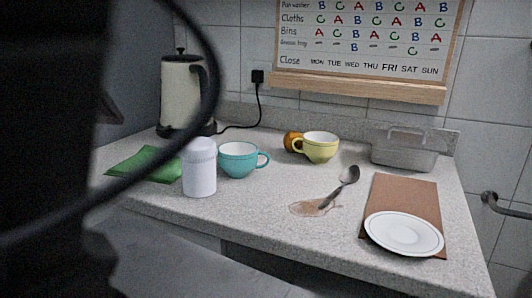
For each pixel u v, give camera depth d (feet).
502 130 2.633
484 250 3.010
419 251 1.530
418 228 1.716
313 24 2.894
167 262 1.518
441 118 2.782
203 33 0.530
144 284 1.386
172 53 3.538
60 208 0.535
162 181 2.193
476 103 2.642
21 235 0.480
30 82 0.345
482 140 2.714
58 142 0.430
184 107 2.908
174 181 2.231
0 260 0.482
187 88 2.871
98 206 0.502
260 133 3.244
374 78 2.846
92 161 0.505
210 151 1.954
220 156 2.209
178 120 2.936
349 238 1.692
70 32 0.335
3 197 0.434
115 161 2.510
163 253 1.576
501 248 2.944
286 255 1.677
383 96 2.725
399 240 1.631
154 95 3.395
